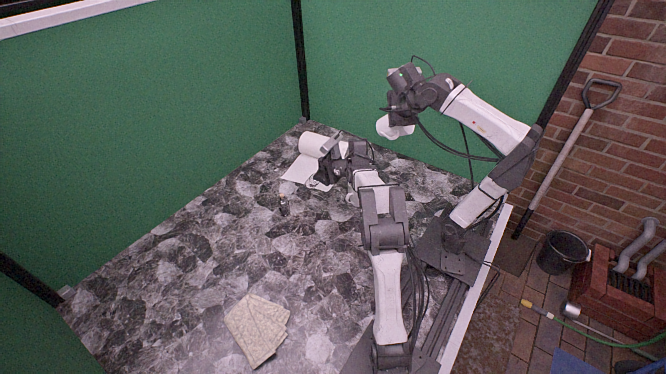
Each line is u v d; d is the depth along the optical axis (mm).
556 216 1913
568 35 838
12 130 713
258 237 1097
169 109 1006
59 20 447
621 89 1368
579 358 1581
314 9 1240
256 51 1205
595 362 1567
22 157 747
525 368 1553
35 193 797
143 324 886
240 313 868
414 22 1048
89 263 987
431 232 1041
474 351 1608
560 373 1529
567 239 1897
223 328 874
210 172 1254
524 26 881
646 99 1356
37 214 818
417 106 759
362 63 1258
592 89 1446
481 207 807
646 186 1543
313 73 1441
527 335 1666
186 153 1125
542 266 1923
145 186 1042
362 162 883
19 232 801
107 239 1005
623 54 1313
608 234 1793
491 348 1616
